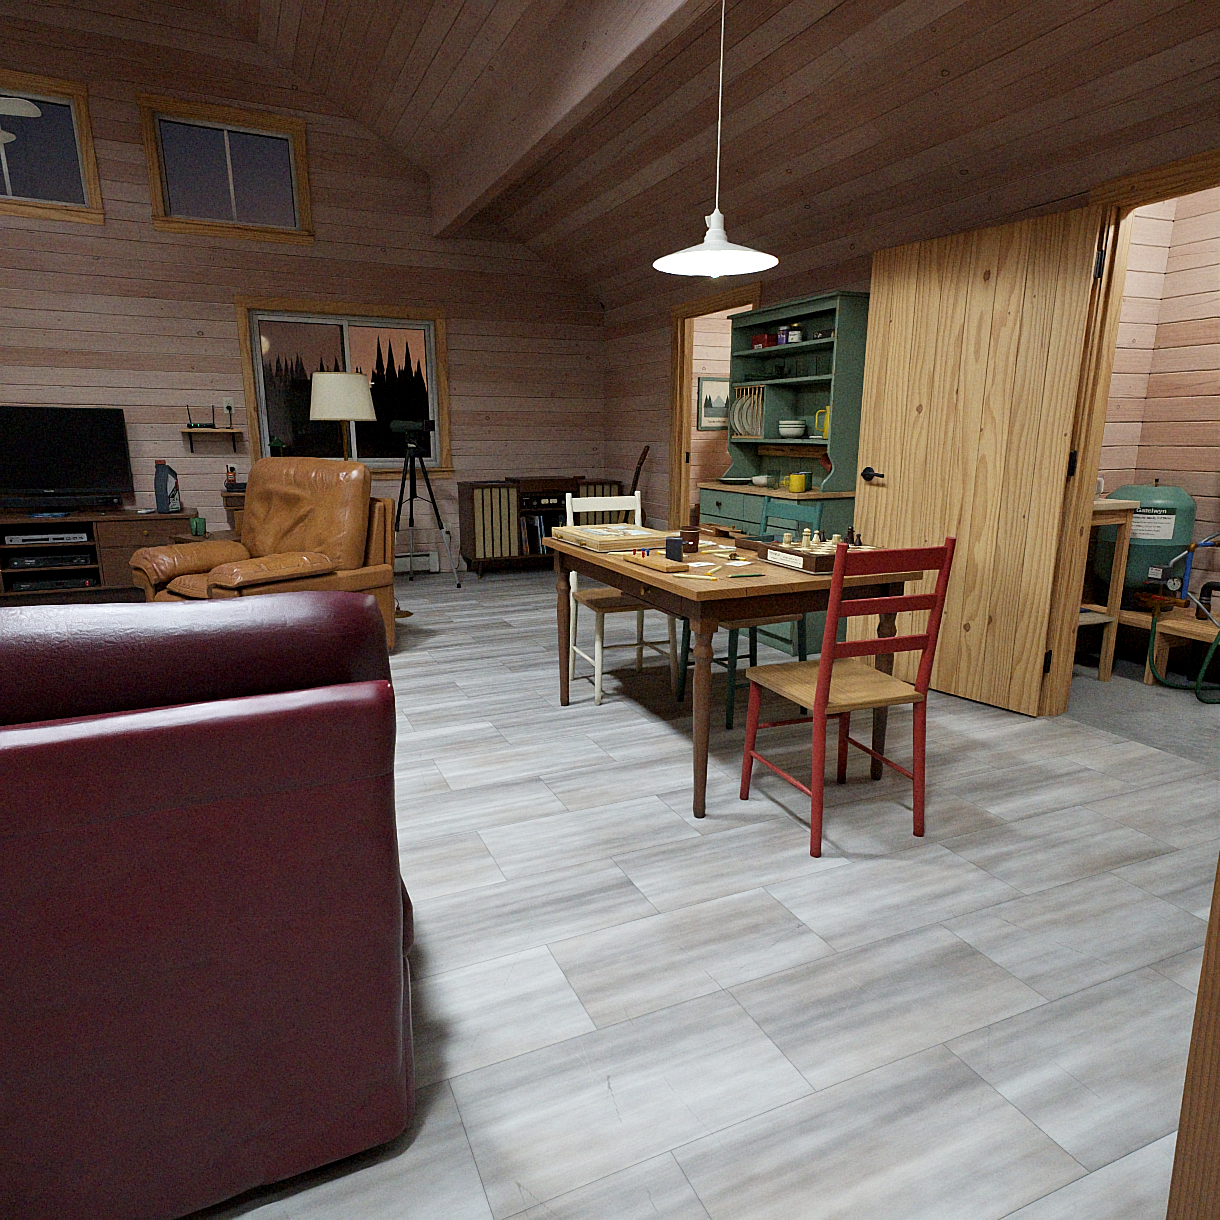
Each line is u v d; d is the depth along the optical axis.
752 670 2.594
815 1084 1.543
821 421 4.616
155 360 5.838
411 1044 1.374
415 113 5.511
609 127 4.552
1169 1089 1.549
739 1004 1.749
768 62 3.534
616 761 3.008
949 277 3.509
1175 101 2.837
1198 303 4.068
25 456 5.538
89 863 1.054
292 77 5.853
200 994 1.152
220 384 6.027
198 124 5.742
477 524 6.557
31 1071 1.095
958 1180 1.357
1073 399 3.184
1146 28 2.654
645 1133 1.436
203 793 1.093
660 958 1.897
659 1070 1.572
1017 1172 1.373
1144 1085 1.556
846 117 3.614
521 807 2.644
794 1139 1.426
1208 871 2.294
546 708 3.578
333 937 1.213
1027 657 3.448
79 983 1.086
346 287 6.243
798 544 2.834
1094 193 3.116
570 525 3.823
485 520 6.577
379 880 1.222
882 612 2.246
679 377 6.069
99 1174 1.169
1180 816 2.612
